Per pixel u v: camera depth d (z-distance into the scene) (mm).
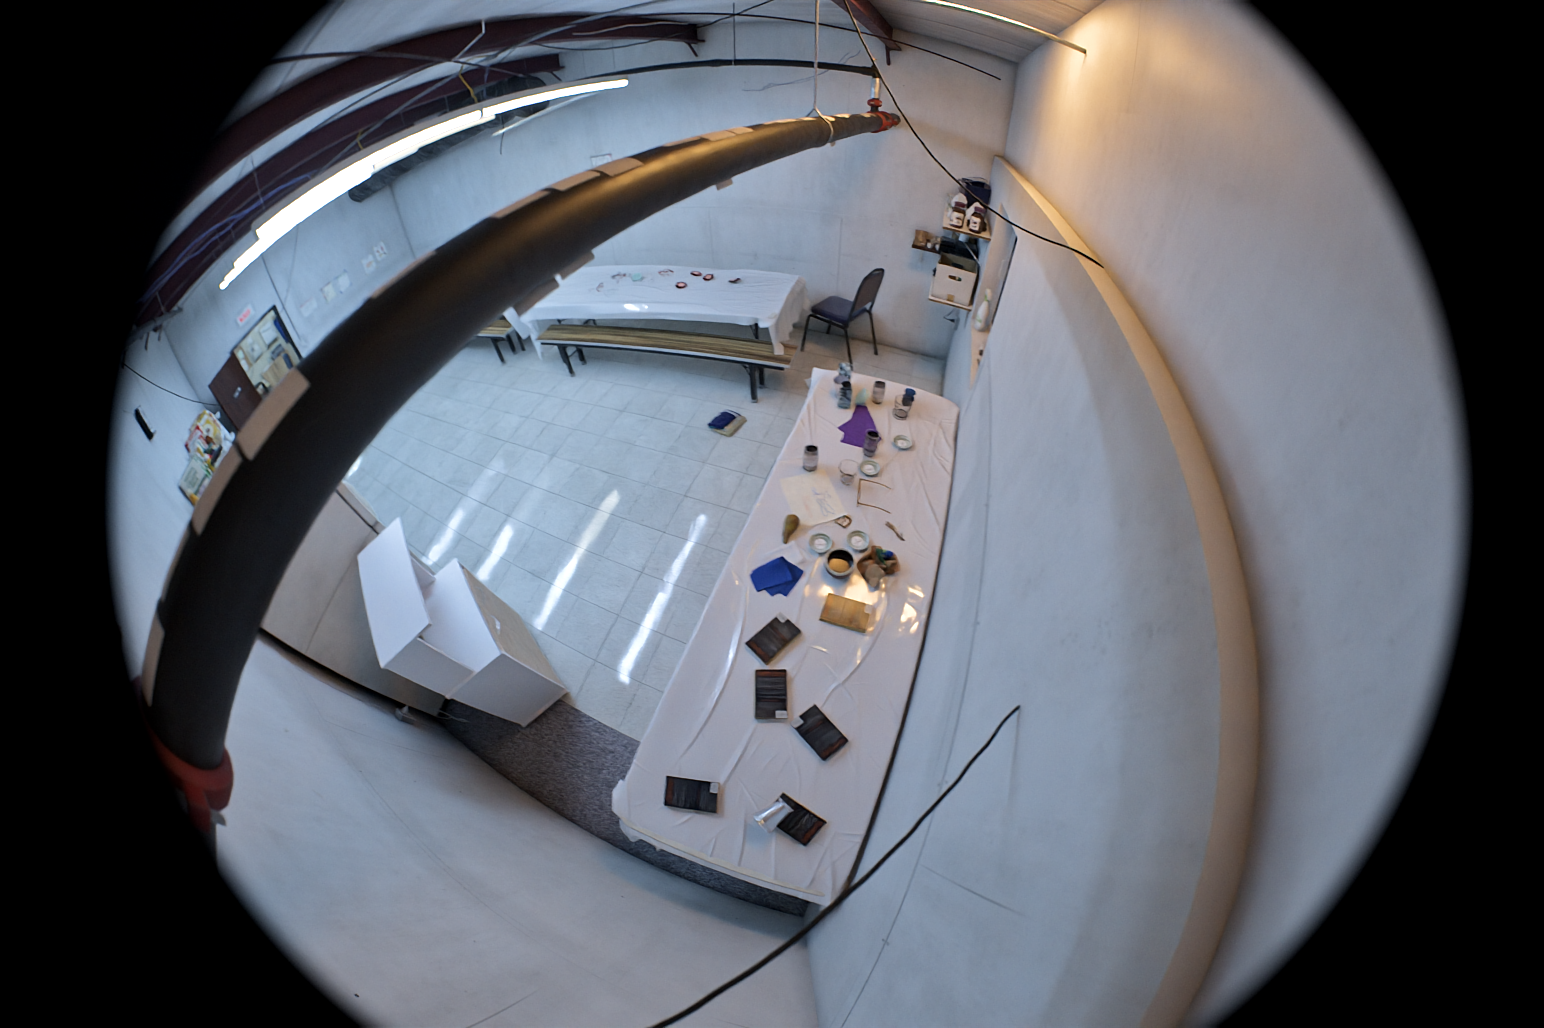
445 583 1616
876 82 1503
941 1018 223
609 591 2422
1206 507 306
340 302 3445
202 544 82
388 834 507
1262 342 241
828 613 1575
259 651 604
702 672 1452
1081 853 262
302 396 167
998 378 1422
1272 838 83
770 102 2347
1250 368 268
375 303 218
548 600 2365
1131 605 382
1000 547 979
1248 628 223
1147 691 298
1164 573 334
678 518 2741
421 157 2351
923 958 382
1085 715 394
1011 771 510
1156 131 365
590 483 2911
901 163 2517
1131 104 417
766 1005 538
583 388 3568
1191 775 185
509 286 338
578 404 3435
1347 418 123
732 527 2704
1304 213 113
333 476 210
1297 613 167
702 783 1195
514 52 1348
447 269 267
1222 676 204
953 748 799
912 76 1894
